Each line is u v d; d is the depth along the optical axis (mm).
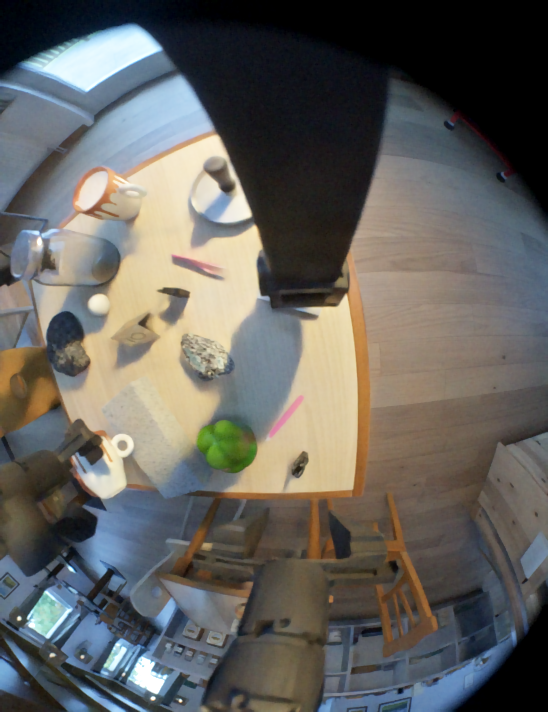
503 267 313
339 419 314
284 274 129
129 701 2396
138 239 314
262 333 311
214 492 460
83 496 2095
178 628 2393
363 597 1424
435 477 877
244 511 1456
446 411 758
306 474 368
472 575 846
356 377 283
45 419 1990
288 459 370
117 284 360
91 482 324
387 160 407
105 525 2366
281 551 1496
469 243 397
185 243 295
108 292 373
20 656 1376
